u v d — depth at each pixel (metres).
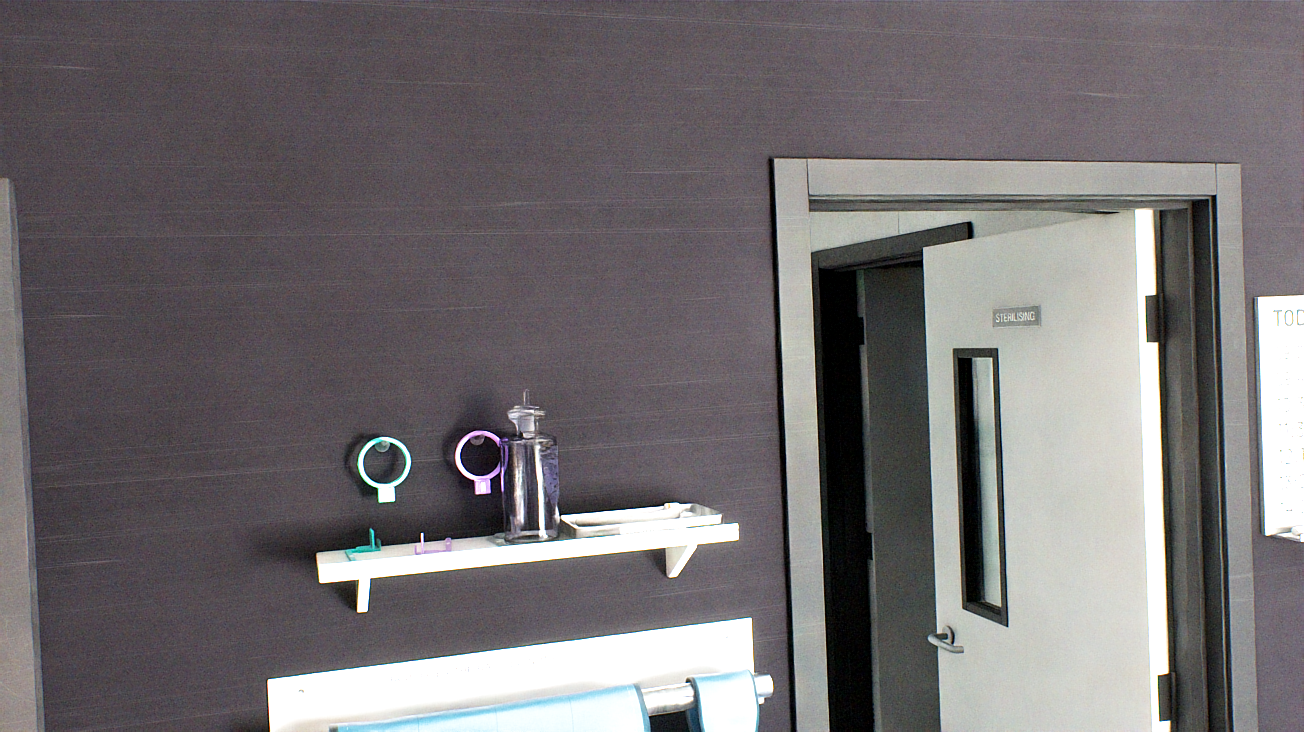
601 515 1.704
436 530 1.666
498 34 1.690
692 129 1.789
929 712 4.021
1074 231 2.409
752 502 1.825
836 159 1.855
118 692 1.533
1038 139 1.994
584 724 1.622
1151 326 2.234
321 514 1.614
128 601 1.536
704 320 1.797
